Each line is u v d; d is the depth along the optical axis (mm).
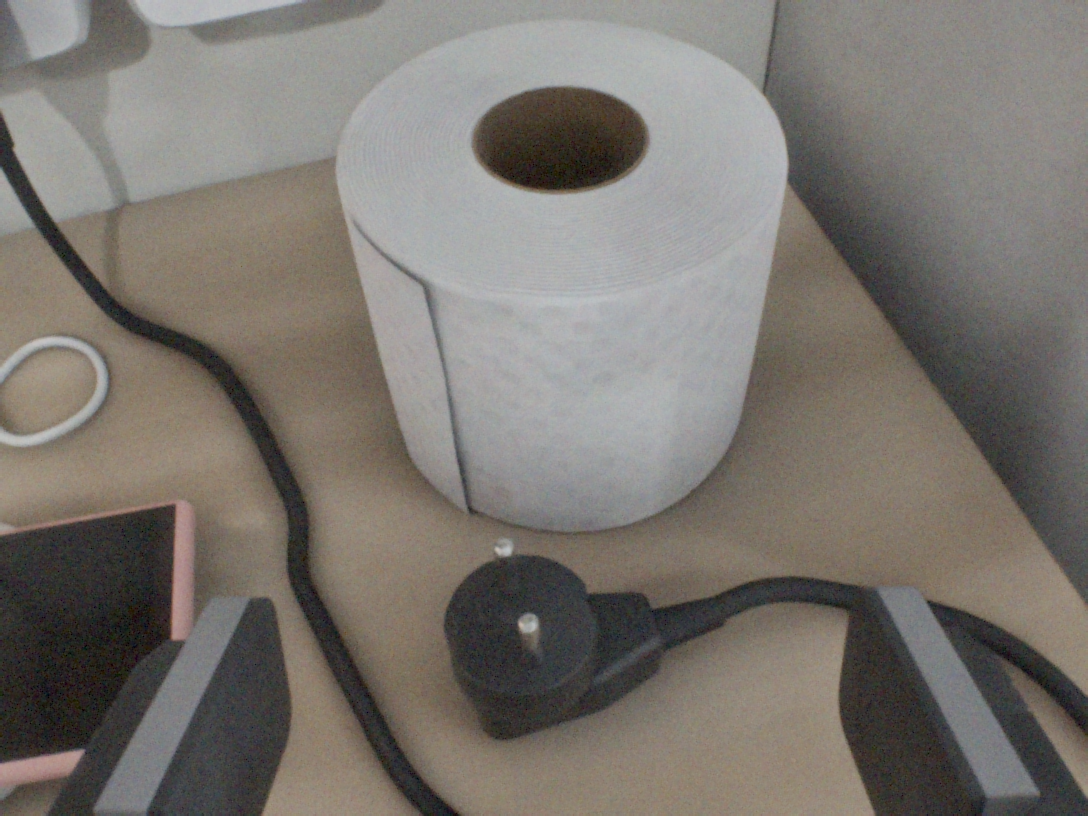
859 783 235
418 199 223
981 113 295
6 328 339
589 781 238
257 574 276
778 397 310
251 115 374
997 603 263
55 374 325
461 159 233
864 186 375
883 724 106
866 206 378
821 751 240
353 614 267
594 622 220
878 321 329
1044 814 79
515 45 262
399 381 259
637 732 245
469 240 214
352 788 238
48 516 290
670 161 230
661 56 257
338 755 243
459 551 279
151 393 319
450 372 234
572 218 218
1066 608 262
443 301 212
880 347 322
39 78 335
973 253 319
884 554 274
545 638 218
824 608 264
